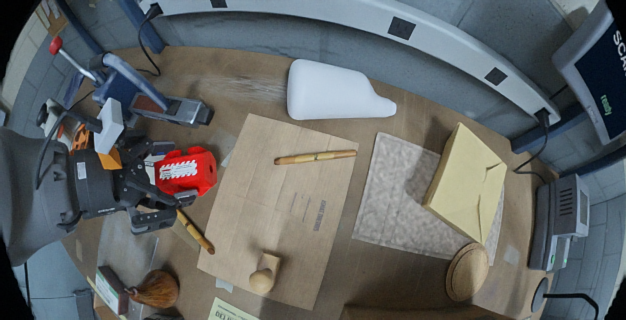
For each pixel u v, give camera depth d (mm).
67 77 514
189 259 288
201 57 410
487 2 158
